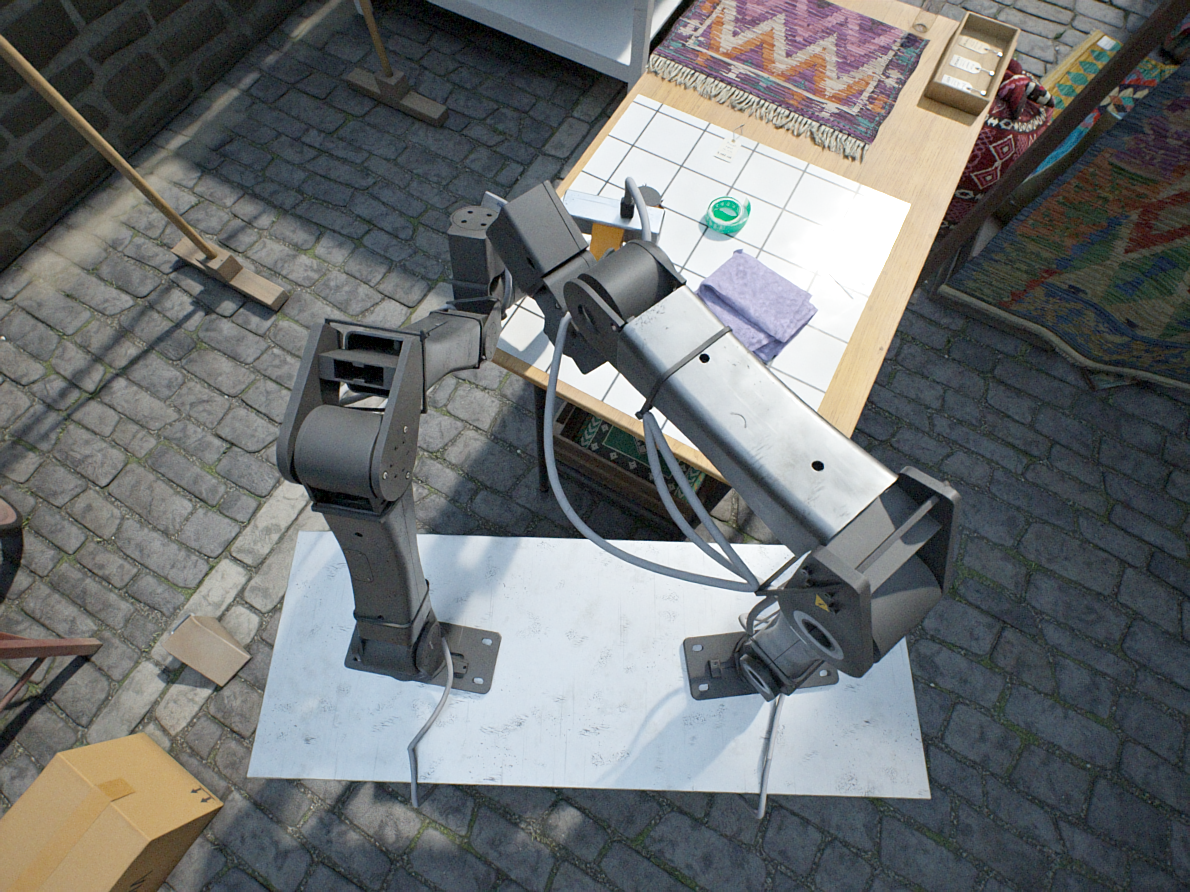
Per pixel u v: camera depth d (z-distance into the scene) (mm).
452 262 582
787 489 276
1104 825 1217
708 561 703
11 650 1117
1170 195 1140
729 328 315
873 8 1032
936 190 882
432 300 1672
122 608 1360
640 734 634
